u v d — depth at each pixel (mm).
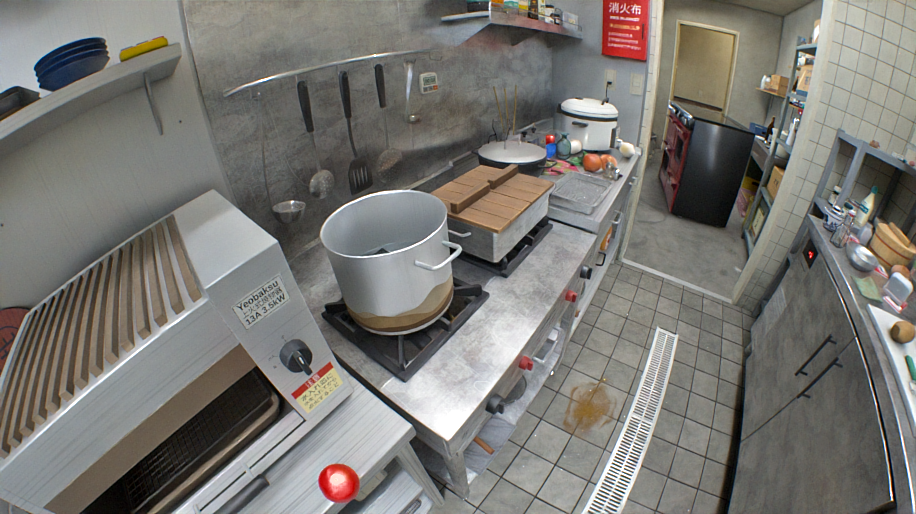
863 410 297
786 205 1102
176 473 267
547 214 1024
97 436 152
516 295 755
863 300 440
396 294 551
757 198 1887
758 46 2334
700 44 3496
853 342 414
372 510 631
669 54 3224
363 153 850
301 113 650
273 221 693
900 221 541
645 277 1860
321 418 439
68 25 170
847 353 426
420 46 849
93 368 157
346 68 693
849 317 462
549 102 1708
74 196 289
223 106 491
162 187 442
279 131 623
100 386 159
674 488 850
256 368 438
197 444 339
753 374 972
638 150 1480
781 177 1497
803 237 1088
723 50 3294
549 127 1765
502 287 781
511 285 785
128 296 245
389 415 477
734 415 1019
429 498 823
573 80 1579
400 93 869
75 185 286
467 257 860
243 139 558
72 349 170
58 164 247
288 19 513
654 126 3963
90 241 335
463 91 1090
